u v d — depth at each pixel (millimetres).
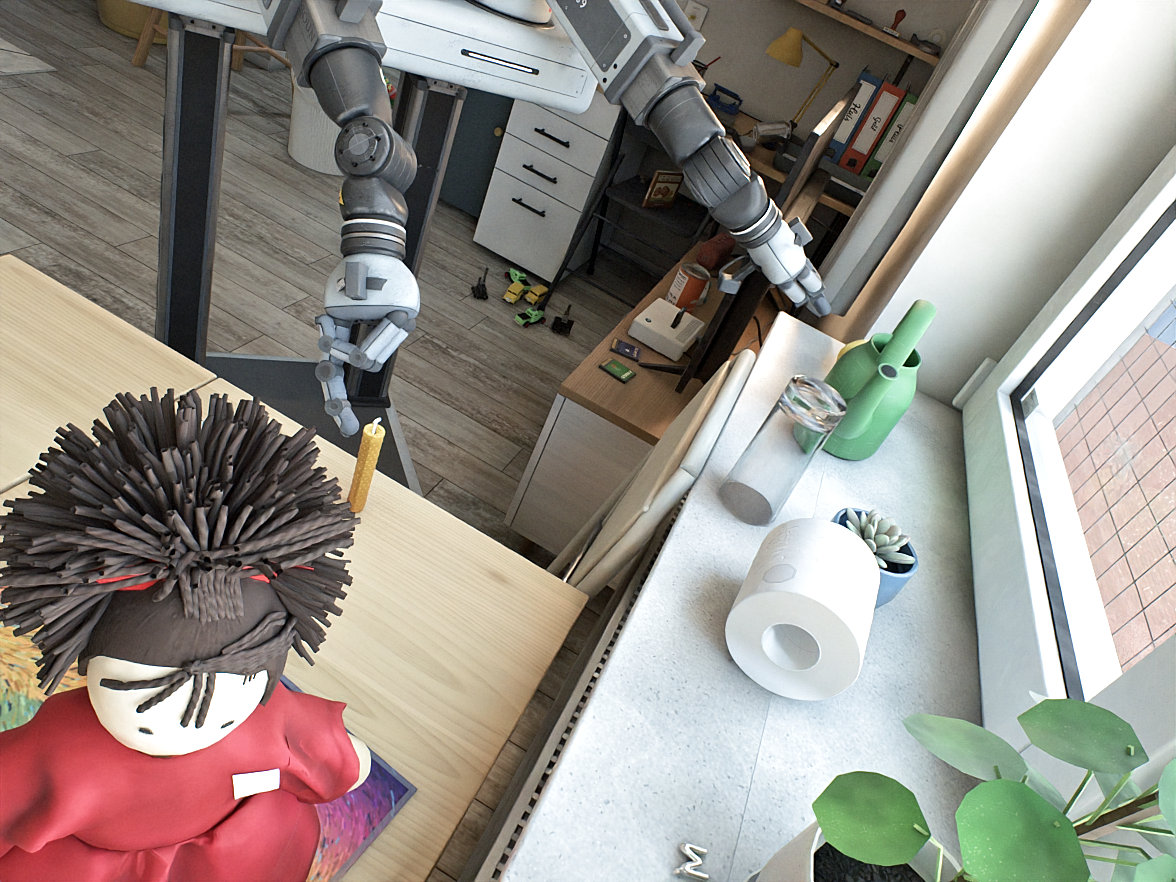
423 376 2230
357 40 734
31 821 329
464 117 2886
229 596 301
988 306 1059
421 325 2428
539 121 2636
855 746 584
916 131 1046
